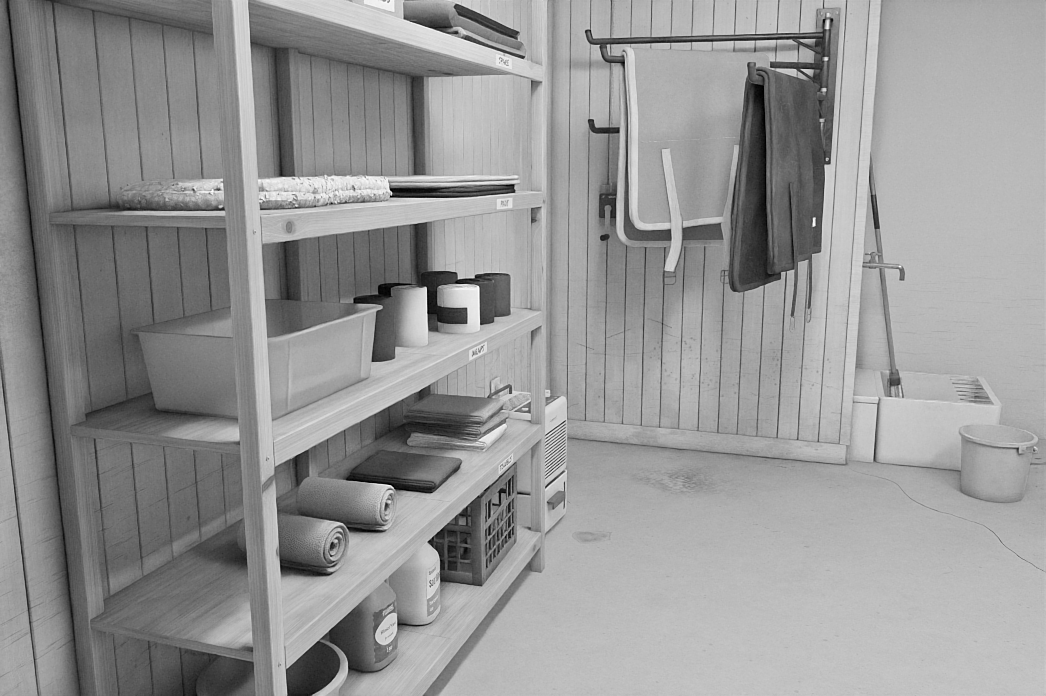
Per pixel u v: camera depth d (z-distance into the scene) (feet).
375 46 6.831
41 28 4.770
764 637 8.374
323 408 5.472
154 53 5.752
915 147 14.251
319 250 7.737
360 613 6.854
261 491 4.761
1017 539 10.558
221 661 6.316
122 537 5.750
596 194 13.647
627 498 11.884
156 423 5.158
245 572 5.971
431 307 8.939
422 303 7.303
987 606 8.955
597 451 13.845
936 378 14.531
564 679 7.695
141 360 5.810
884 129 14.348
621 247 13.672
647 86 11.238
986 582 9.471
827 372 13.027
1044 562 9.945
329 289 7.925
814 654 8.081
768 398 13.369
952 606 8.957
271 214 4.709
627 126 11.562
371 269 8.620
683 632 8.467
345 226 5.395
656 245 12.025
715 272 13.284
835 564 9.905
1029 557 10.073
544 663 7.943
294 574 5.941
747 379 13.419
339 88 7.874
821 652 8.114
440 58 7.597
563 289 14.091
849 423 13.033
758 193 10.520
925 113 14.118
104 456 5.564
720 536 10.659
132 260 5.682
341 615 5.642
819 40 12.239
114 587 5.712
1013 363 14.360
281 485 7.409
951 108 13.988
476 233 11.068
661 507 11.568
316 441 5.237
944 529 10.853
